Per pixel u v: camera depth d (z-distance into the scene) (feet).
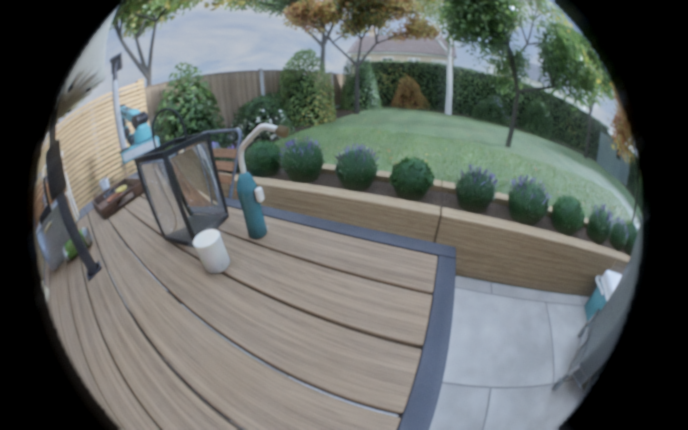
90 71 0.414
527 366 2.094
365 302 0.983
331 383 0.661
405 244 1.321
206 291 1.022
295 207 4.937
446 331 0.806
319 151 5.128
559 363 1.795
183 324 0.827
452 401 2.050
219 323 0.864
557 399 1.176
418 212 3.799
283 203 5.029
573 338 2.032
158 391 0.494
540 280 3.238
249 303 0.978
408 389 0.616
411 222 3.957
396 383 0.644
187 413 0.459
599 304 1.840
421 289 1.026
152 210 1.246
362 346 0.793
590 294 2.569
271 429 0.487
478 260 3.724
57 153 0.465
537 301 3.126
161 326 0.788
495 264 3.593
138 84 4.894
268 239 1.408
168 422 0.382
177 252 1.284
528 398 1.587
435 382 0.620
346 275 1.133
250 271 1.162
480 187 3.567
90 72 0.450
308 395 0.618
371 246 1.323
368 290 1.043
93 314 0.682
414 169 4.036
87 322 0.601
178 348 0.710
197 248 1.028
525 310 3.042
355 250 1.299
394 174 4.296
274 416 0.535
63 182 0.608
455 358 2.637
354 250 1.299
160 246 1.334
